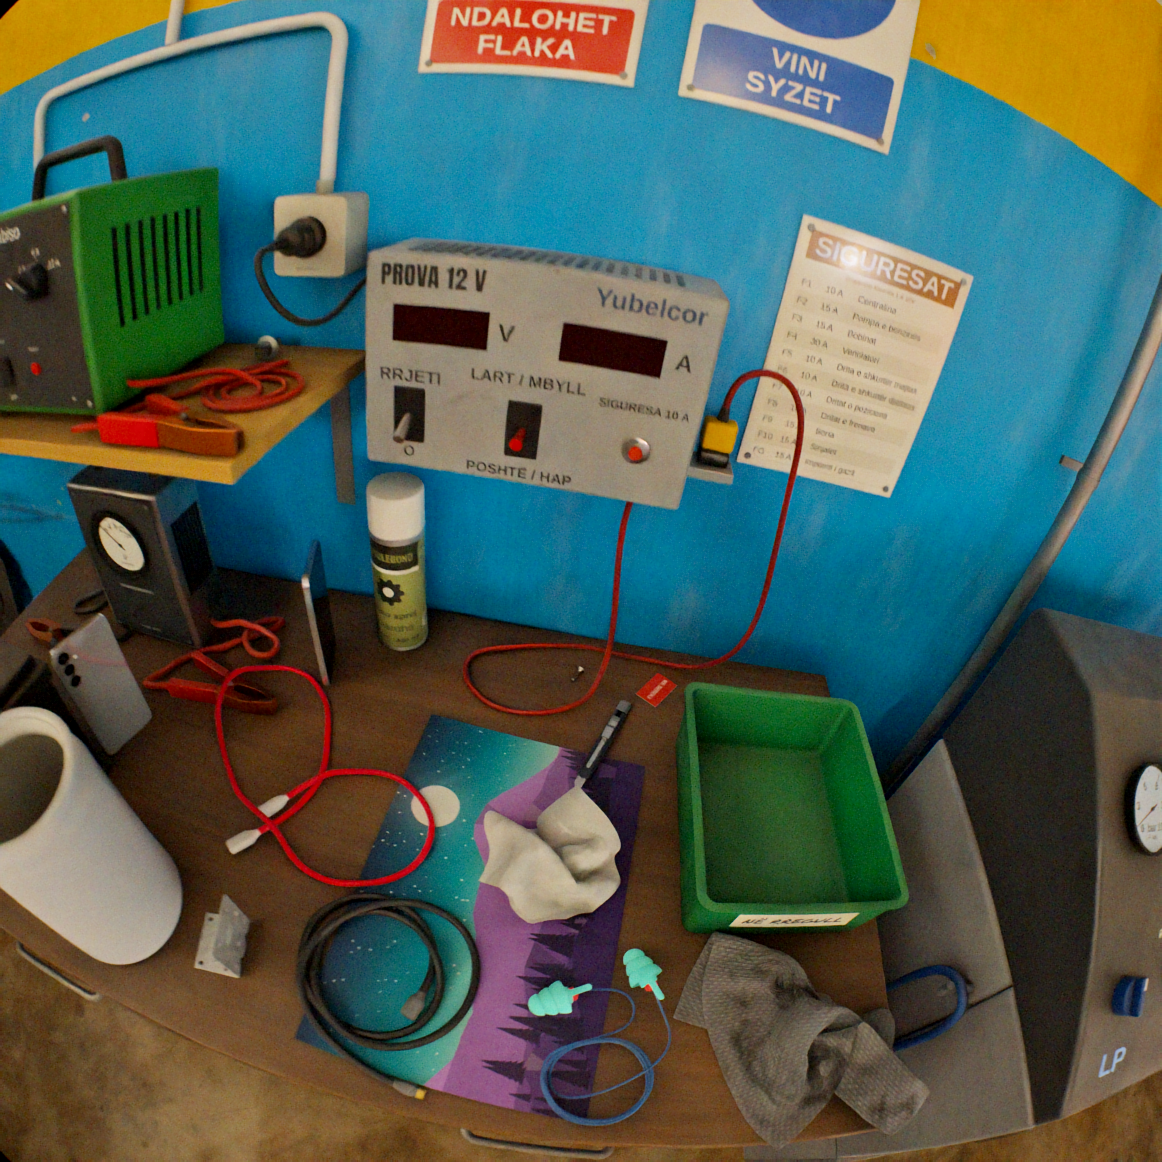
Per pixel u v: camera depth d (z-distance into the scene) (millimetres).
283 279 534
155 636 653
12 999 691
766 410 589
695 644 799
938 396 554
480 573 756
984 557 669
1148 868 355
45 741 338
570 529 705
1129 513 595
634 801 608
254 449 401
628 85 404
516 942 469
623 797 611
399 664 708
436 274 432
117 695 505
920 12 313
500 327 458
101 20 298
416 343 470
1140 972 312
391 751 610
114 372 381
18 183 413
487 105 424
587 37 376
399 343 470
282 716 613
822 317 521
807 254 485
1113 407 483
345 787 563
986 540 654
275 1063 335
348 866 497
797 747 683
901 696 832
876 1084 348
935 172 414
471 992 419
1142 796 376
